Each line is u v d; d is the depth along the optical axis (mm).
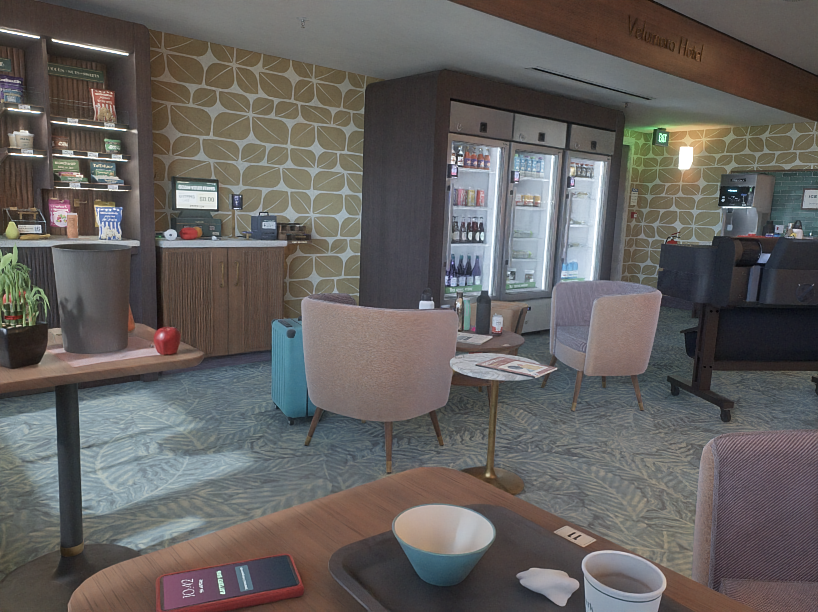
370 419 2867
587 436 3475
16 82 3838
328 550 841
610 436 3492
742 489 1384
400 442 3268
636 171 8668
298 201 5319
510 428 3548
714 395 3924
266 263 4615
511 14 3771
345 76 5445
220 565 774
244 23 4124
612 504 2675
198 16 4019
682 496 2784
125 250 1825
